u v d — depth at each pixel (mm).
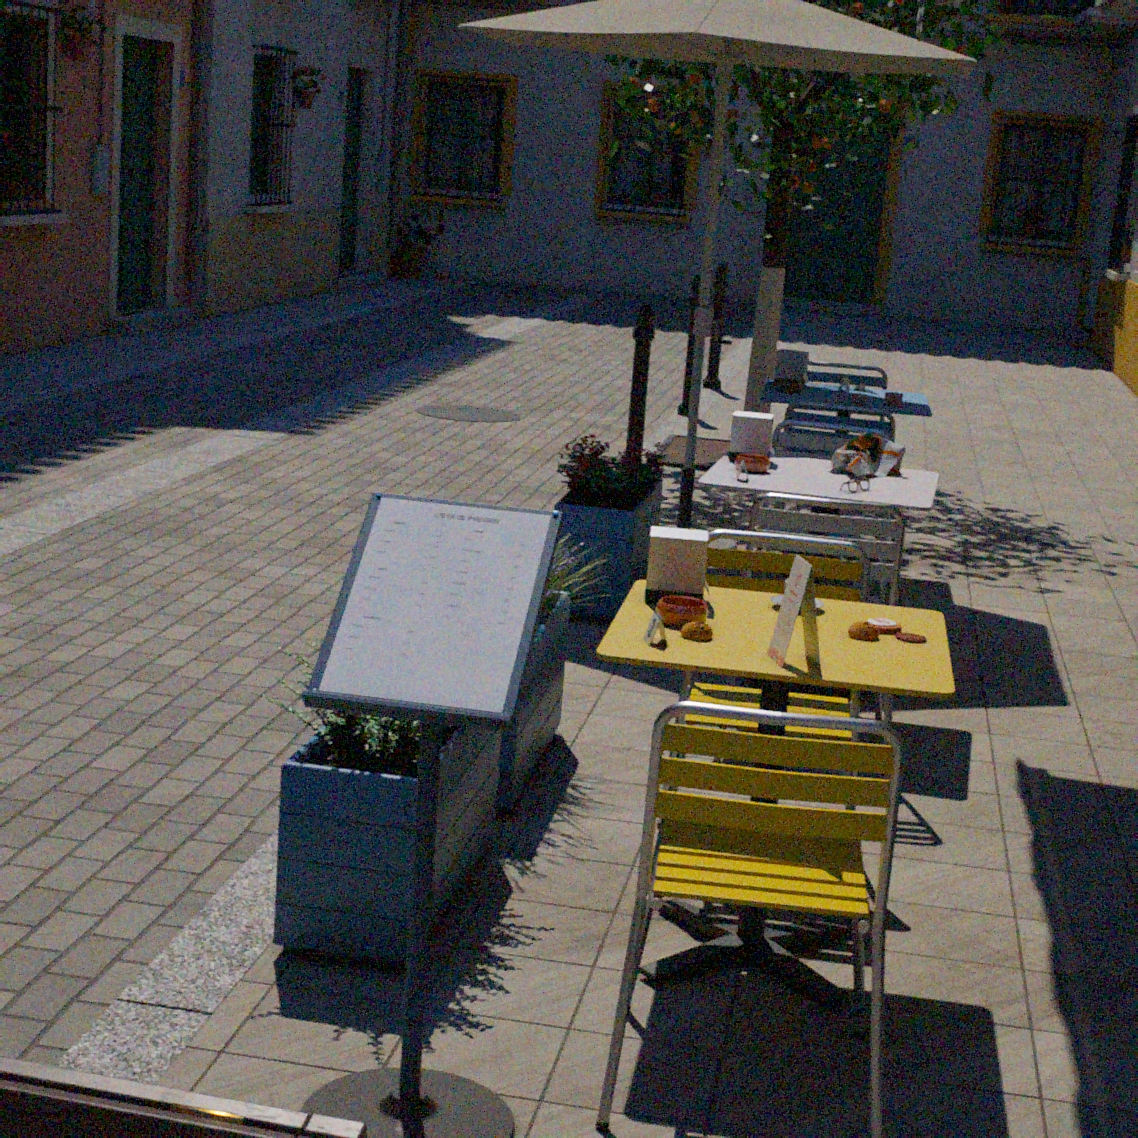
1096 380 16883
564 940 4239
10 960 3943
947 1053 3838
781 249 10745
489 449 10754
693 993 4024
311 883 3987
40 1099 1479
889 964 4243
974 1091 3689
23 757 5161
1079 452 12382
